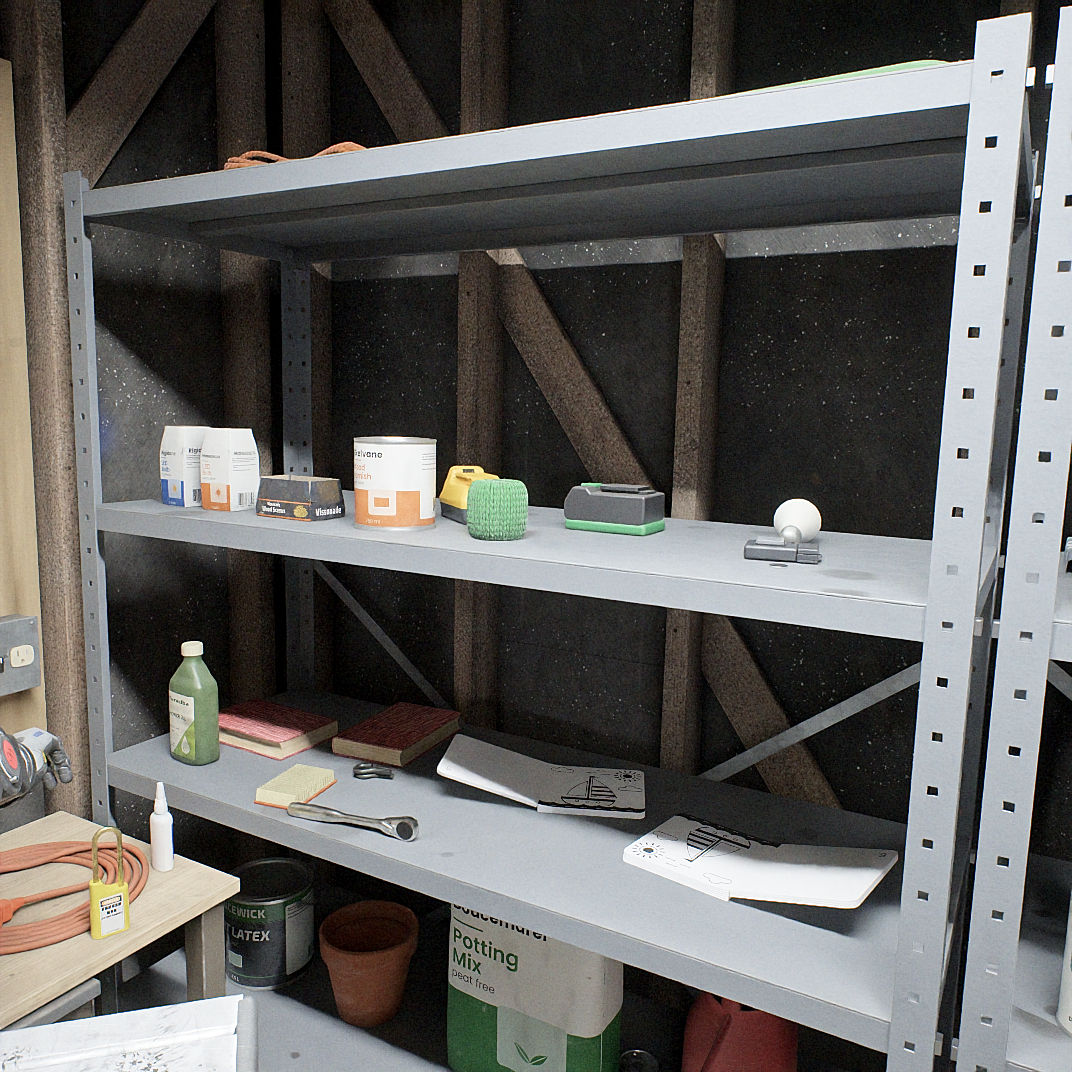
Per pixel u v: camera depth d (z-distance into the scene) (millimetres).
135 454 1633
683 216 1324
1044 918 1035
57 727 1496
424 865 1120
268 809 1262
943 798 804
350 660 1906
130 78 1537
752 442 1438
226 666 1864
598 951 1003
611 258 1519
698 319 1371
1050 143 711
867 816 1287
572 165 1074
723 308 1436
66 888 1199
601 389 1556
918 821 817
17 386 1329
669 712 1466
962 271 751
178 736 1411
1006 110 723
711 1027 1171
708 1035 1168
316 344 1799
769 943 973
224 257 1751
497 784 1292
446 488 1314
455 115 1638
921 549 1126
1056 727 1273
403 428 1772
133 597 1657
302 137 1716
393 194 1246
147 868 1261
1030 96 1198
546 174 1119
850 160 978
